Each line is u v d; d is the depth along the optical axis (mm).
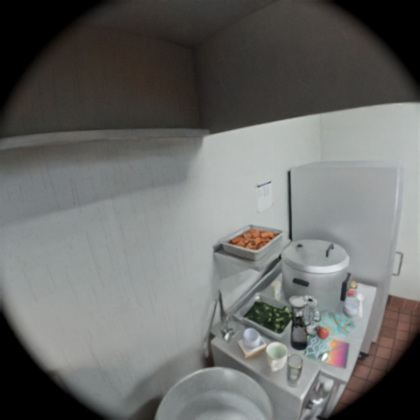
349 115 2089
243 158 1288
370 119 1962
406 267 2028
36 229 570
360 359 1641
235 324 1136
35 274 572
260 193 1464
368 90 524
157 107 832
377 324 1470
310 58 603
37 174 560
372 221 1360
